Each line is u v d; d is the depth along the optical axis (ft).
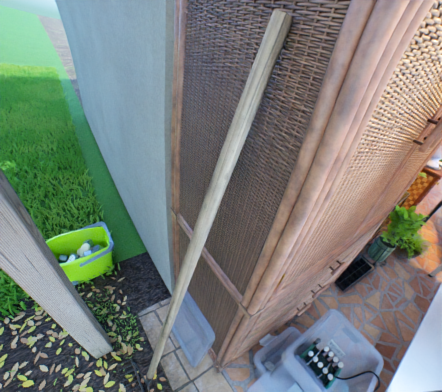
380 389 3.675
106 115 5.102
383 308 4.950
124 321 3.931
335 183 1.111
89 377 3.215
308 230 1.337
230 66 1.244
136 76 2.593
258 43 1.029
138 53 2.343
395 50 0.728
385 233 5.967
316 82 0.861
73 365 3.305
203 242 1.406
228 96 1.326
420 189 6.862
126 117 3.495
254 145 1.278
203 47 1.390
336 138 0.851
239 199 1.544
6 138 7.899
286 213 1.201
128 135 3.681
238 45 1.128
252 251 1.621
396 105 1.063
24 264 1.711
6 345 3.379
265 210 1.369
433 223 8.051
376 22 0.613
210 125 1.579
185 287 1.633
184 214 2.497
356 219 2.127
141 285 4.611
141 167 3.492
